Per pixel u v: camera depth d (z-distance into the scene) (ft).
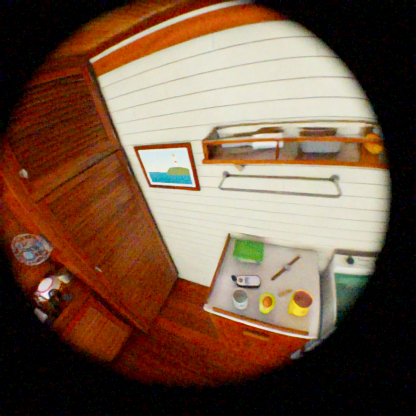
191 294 5.703
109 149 3.300
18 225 3.370
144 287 4.418
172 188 3.608
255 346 3.147
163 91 2.544
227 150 2.310
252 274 3.022
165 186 3.661
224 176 2.842
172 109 2.660
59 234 2.496
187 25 1.833
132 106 2.919
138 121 3.048
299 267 2.905
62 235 2.528
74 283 3.566
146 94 2.681
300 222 2.878
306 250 3.139
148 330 4.946
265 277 2.919
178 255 5.342
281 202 2.833
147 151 3.332
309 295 2.240
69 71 2.359
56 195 2.425
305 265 2.904
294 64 1.723
